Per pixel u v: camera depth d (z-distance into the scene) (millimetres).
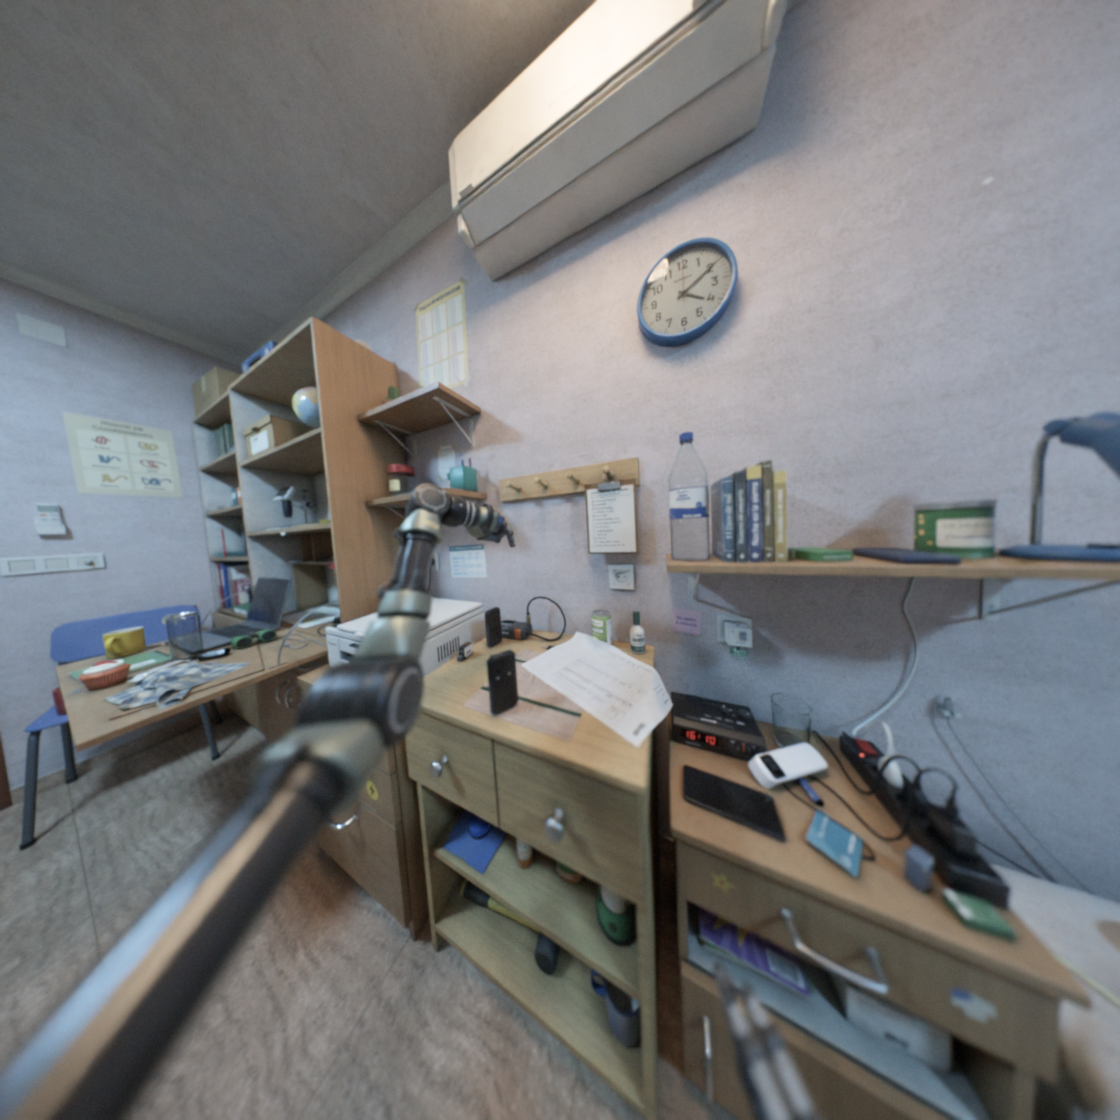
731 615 686
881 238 525
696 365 680
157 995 120
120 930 710
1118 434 331
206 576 1581
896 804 410
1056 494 457
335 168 874
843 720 604
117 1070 106
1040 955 283
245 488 1264
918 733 552
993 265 469
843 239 548
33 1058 103
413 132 805
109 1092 104
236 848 163
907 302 516
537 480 812
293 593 1416
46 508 1161
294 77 697
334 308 1350
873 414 548
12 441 1113
